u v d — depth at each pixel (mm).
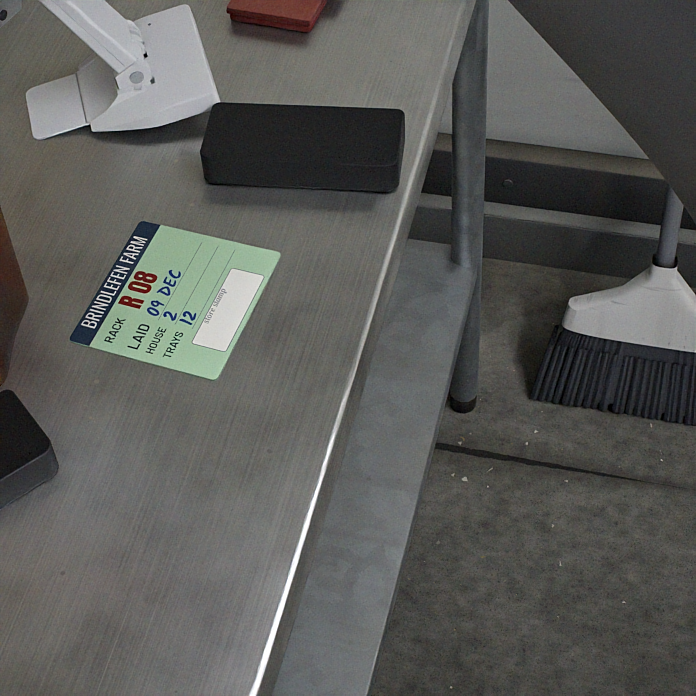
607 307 1823
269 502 834
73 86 1090
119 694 764
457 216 1676
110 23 1031
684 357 1836
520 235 2081
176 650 778
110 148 1048
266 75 1083
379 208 979
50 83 1099
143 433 877
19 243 995
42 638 792
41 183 1032
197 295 944
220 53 1106
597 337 1860
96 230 995
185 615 792
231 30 1123
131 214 1001
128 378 906
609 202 1935
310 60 1089
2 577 820
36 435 852
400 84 1060
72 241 991
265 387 890
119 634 788
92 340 928
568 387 1920
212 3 1148
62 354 925
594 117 1881
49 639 791
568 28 303
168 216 996
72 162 1043
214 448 864
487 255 2133
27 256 986
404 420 1596
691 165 318
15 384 913
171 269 961
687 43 283
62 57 1124
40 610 803
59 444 878
